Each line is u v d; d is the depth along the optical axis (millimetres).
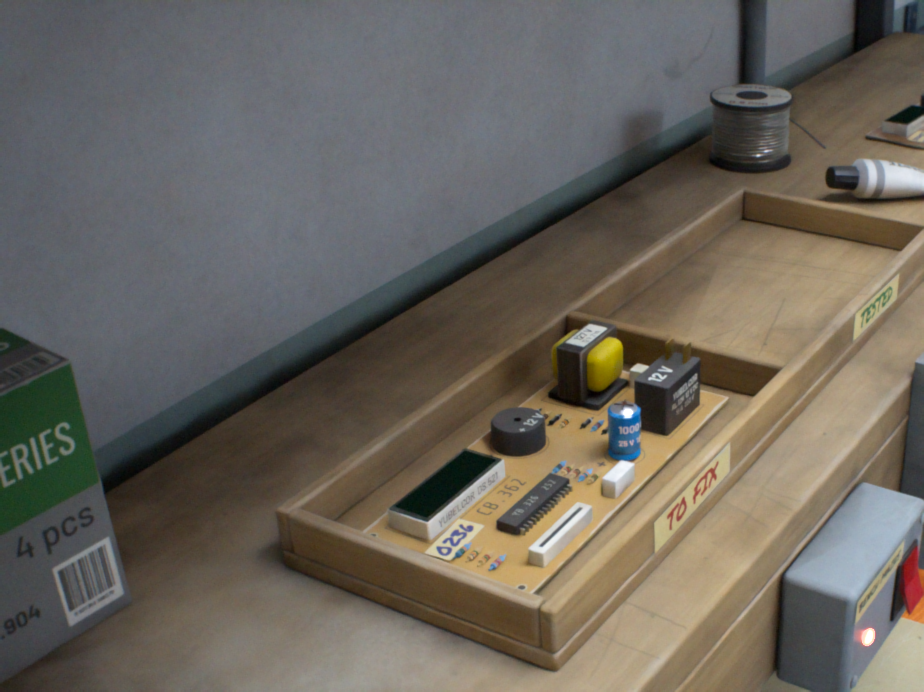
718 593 471
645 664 438
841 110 964
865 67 1069
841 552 527
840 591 506
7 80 474
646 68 881
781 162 855
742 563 486
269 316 636
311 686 430
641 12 856
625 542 455
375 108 661
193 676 434
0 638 424
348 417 583
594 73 827
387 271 705
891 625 563
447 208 736
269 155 607
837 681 526
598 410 561
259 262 620
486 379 565
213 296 600
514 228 798
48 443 419
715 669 484
